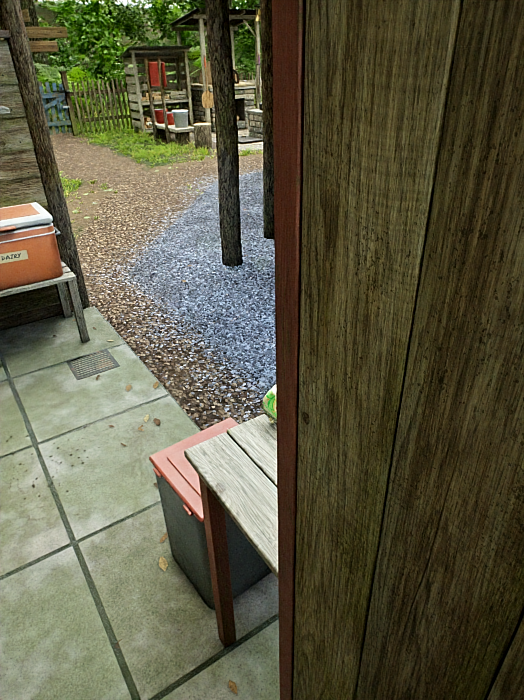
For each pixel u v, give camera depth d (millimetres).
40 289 3221
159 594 1594
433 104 300
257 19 5633
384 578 514
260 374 2689
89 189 6425
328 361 478
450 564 419
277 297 517
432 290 344
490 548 374
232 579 1515
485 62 266
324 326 466
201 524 1326
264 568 1608
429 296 348
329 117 377
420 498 425
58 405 2465
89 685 1368
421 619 480
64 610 1554
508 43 253
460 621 431
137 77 9941
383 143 341
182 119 9085
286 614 794
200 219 5177
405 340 382
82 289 3345
